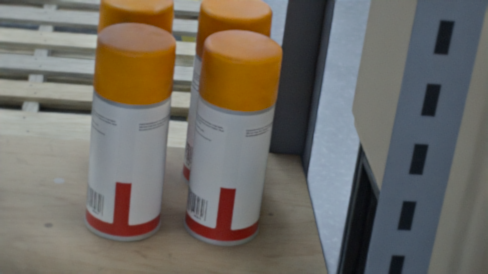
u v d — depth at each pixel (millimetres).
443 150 677
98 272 964
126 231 1005
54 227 1016
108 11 1016
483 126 1118
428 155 678
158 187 1004
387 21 1490
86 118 2989
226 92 954
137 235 1011
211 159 986
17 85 3110
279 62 962
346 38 3970
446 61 651
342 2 4268
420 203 693
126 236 1007
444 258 1213
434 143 675
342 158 3210
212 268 988
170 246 1010
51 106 3282
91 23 3532
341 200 3009
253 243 1029
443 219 1223
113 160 974
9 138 1146
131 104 949
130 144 966
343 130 3361
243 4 1046
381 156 1484
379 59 1520
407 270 715
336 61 3790
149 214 1008
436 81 656
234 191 996
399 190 688
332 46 3896
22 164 1105
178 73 3288
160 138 979
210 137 978
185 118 3317
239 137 972
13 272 951
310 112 1156
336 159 3201
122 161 973
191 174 1014
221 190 995
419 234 703
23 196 1055
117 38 949
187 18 3928
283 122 1169
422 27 640
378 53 1526
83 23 3525
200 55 1045
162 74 948
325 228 2880
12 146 1133
